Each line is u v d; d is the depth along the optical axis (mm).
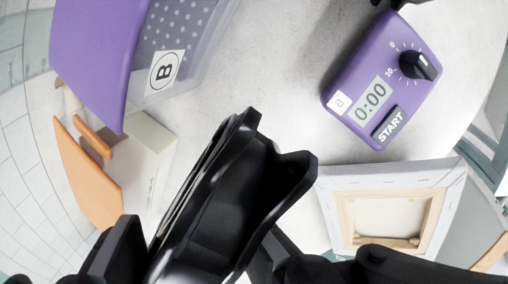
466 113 102
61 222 395
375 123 120
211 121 193
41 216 286
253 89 165
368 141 129
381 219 167
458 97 101
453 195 86
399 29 83
